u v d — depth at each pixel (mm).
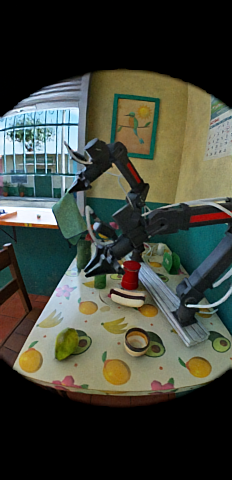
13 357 567
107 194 1217
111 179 1177
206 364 372
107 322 511
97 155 508
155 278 741
